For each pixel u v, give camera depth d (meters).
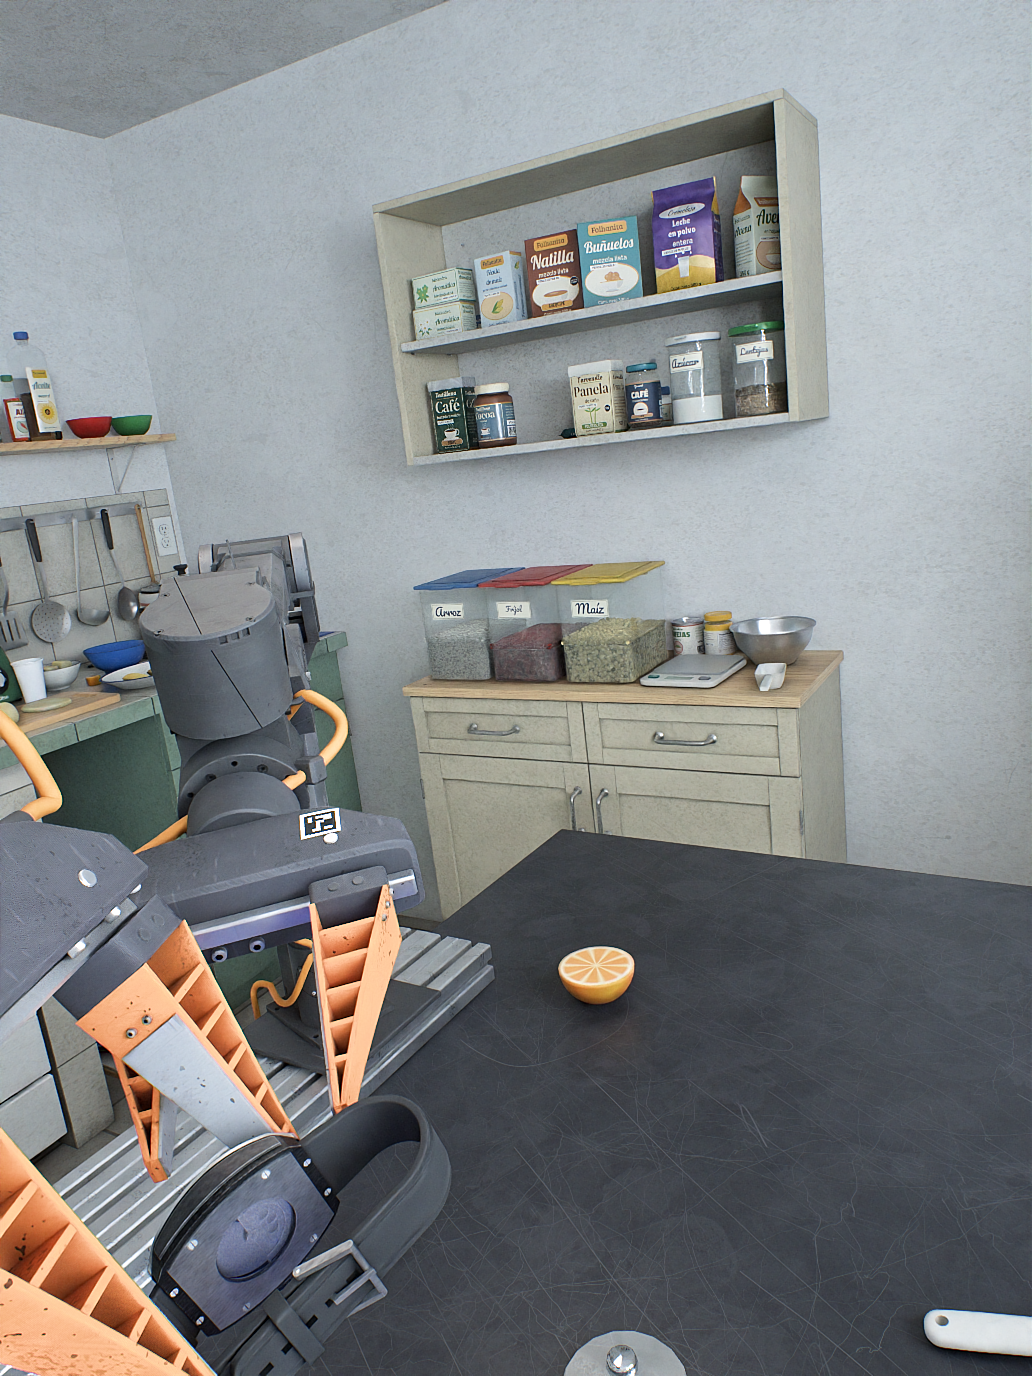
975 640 2.000
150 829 2.412
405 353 2.223
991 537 1.937
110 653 2.493
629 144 1.853
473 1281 0.650
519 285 2.108
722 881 1.175
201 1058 0.291
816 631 2.155
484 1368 0.588
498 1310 0.626
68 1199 0.713
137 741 2.347
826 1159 0.720
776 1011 0.906
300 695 0.478
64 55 2.235
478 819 2.293
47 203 2.641
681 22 1.969
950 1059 0.812
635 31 2.016
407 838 0.394
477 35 2.180
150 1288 0.664
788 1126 0.758
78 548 2.730
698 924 1.081
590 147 1.872
